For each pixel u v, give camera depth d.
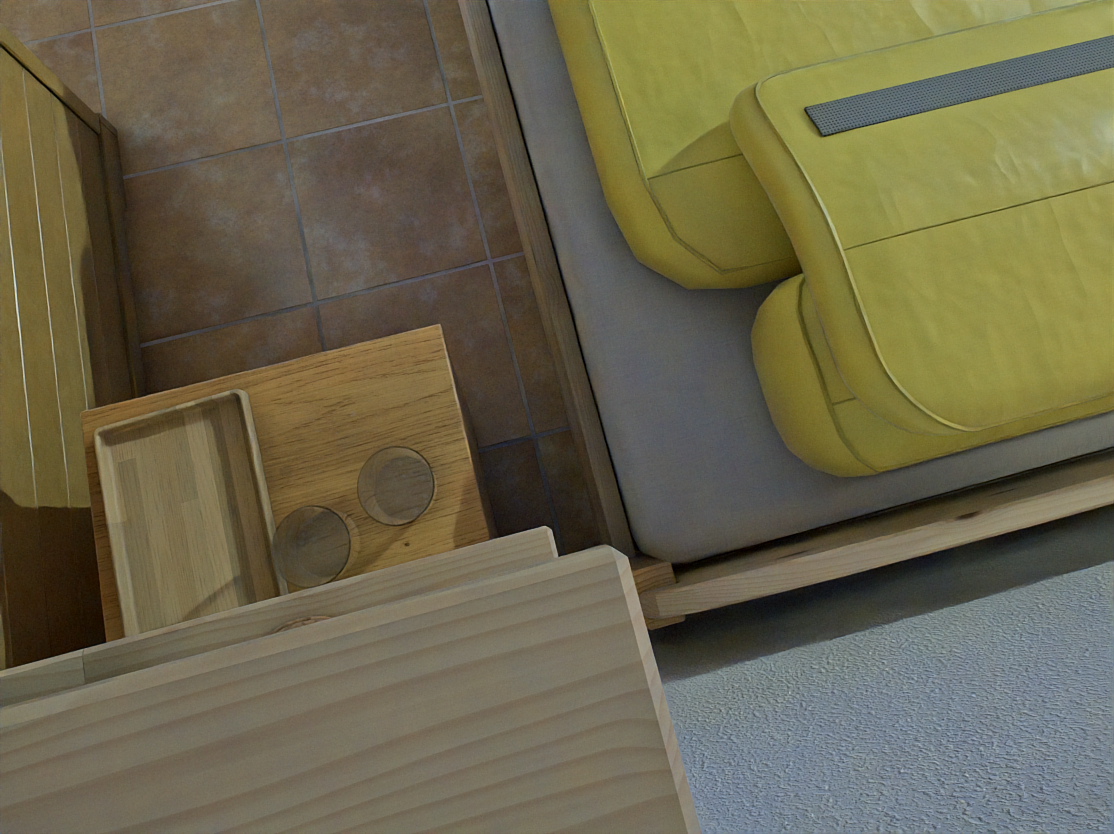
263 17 1.856
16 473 1.129
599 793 0.197
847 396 0.896
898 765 0.534
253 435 1.018
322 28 1.850
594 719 0.201
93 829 0.194
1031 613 0.798
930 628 0.840
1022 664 0.662
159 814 0.195
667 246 1.018
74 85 1.808
